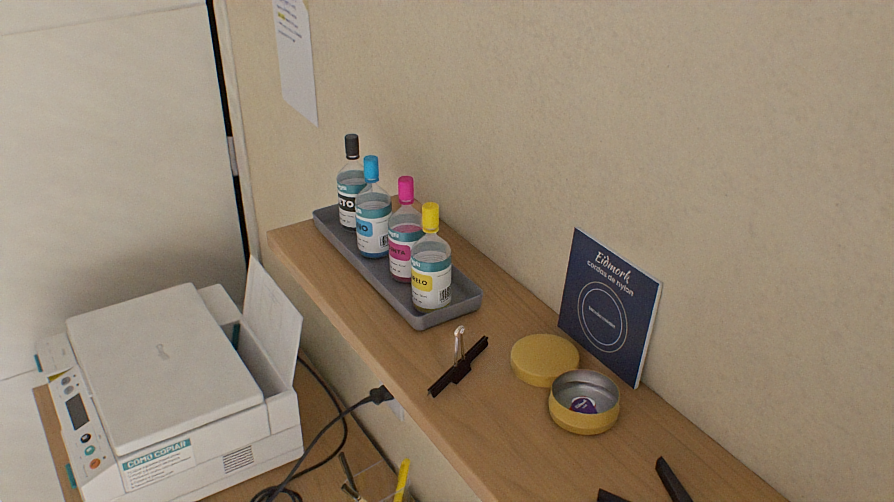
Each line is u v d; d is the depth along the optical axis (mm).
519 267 922
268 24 1395
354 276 938
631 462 699
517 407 756
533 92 809
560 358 794
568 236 826
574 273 818
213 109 1729
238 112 1667
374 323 863
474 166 945
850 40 512
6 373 1739
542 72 787
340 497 1399
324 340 1624
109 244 1736
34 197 1610
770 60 566
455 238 1009
